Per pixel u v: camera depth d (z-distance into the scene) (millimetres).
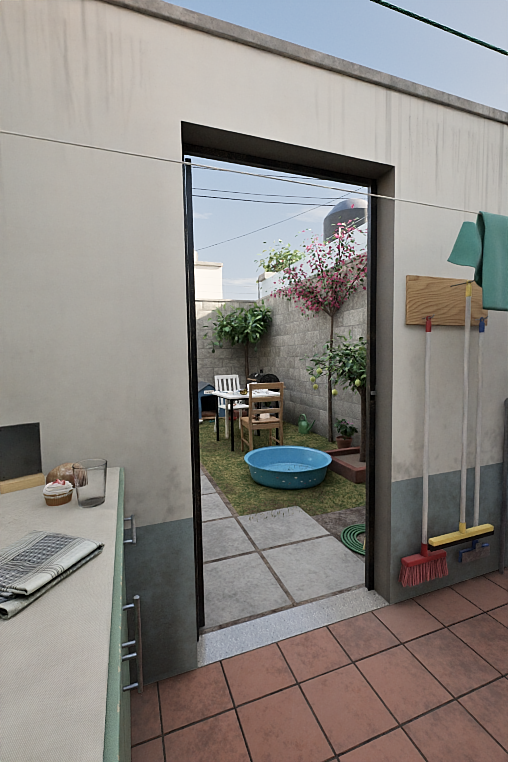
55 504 836
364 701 1213
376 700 1216
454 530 1799
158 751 1071
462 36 549
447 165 1632
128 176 1164
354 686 1268
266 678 1306
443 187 1632
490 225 1250
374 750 1063
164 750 1077
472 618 1581
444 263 1663
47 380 1120
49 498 832
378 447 1711
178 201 1225
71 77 1090
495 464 1875
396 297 1578
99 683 379
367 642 1460
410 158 1557
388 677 1301
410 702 1207
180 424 1276
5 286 1065
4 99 1035
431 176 1604
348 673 1320
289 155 1436
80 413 1159
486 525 1720
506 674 1308
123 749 626
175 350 1253
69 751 314
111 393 1188
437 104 1590
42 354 1110
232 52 1257
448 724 1133
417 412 1663
